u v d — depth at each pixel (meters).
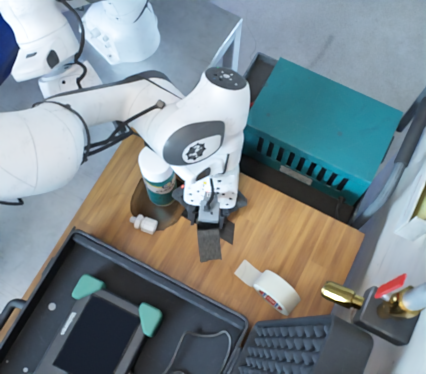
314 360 0.636
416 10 2.343
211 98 0.824
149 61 1.438
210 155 0.863
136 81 0.867
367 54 2.267
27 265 1.253
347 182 1.175
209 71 0.845
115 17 1.291
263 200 1.141
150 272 1.023
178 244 1.108
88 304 0.996
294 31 2.303
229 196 1.020
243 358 0.957
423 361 0.568
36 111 0.696
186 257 1.099
